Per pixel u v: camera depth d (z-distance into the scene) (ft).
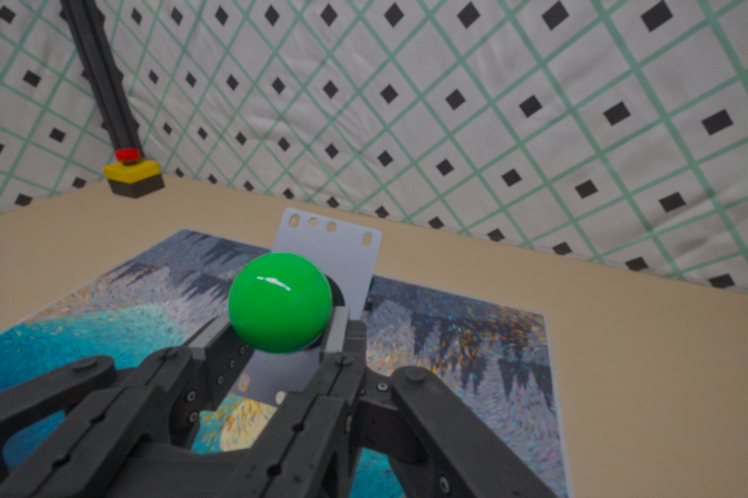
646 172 1.324
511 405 0.929
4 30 1.683
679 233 1.383
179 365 0.279
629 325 1.218
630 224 1.436
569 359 1.078
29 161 1.910
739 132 1.164
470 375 1.011
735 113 1.144
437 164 1.634
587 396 0.965
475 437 0.207
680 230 1.377
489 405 0.927
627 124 1.273
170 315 1.194
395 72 1.500
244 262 1.489
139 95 2.155
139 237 1.663
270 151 1.975
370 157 1.752
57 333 1.108
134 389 0.221
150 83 2.070
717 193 1.271
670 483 0.776
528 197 1.545
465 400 0.939
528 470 0.184
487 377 1.006
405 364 1.041
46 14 1.830
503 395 0.955
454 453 0.195
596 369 1.047
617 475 0.788
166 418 0.241
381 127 1.650
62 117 2.009
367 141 1.714
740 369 1.061
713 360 1.090
